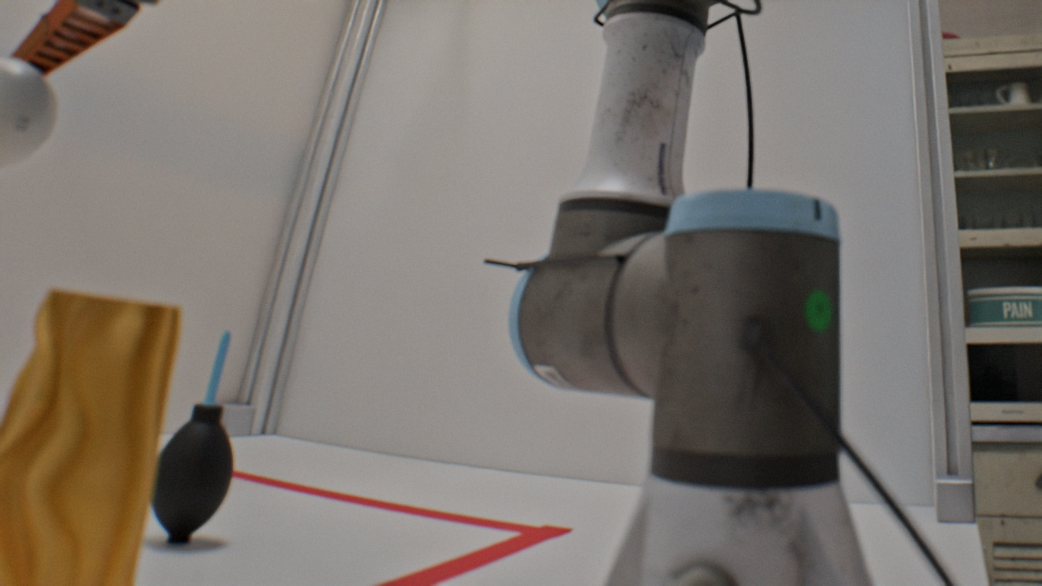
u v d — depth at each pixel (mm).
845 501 295
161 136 807
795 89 928
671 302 321
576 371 375
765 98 932
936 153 817
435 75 1076
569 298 380
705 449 281
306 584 362
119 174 752
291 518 492
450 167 995
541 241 912
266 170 953
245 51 936
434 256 937
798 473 280
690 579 236
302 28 1037
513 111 1013
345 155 1048
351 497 583
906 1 948
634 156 436
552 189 943
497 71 1051
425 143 1023
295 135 1008
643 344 329
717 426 283
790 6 986
